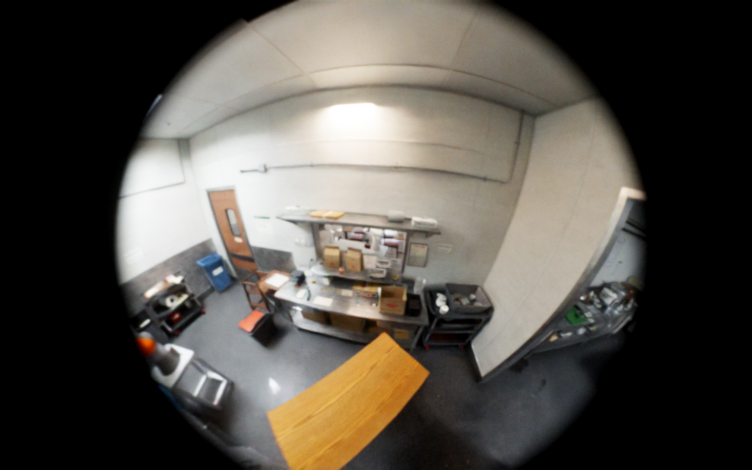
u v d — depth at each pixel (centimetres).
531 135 98.4
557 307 72.3
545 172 91.0
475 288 176.5
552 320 73.5
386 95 105.8
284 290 163.2
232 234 206.7
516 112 92.5
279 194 160.7
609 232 41.4
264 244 199.4
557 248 80.9
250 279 253.7
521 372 134.0
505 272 141.8
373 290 179.2
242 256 225.1
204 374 94.3
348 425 53.9
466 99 97.5
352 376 81.8
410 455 72.5
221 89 65.0
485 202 137.0
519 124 96.9
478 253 163.2
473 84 79.5
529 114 89.5
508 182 121.7
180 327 129.0
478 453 64.3
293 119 120.9
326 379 77.4
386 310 147.4
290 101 112.0
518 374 132.6
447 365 161.4
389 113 113.3
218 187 164.2
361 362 91.7
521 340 97.8
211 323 160.0
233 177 155.8
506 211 137.0
